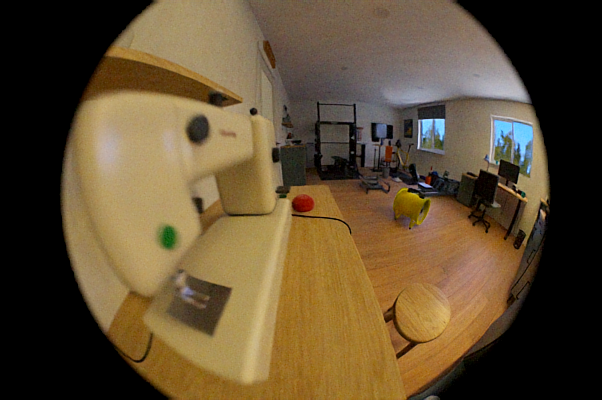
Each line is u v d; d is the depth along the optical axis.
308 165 5.057
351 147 4.532
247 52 0.698
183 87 0.212
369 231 1.506
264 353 0.078
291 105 4.262
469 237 0.949
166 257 0.053
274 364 0.085
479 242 0.787
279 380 0.062
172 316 0.069
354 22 0.662
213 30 0.260
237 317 0.097
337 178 3.574
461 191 1.745
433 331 0.183
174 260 0.061
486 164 1.165
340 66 1.825
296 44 1.191
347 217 1.831
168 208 0.062
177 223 0.069
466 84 0.771
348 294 0.191
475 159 1.479
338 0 0.367
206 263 0.162
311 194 0.611
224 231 0.241
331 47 1.253
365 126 4.516
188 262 0.156
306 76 2.324
